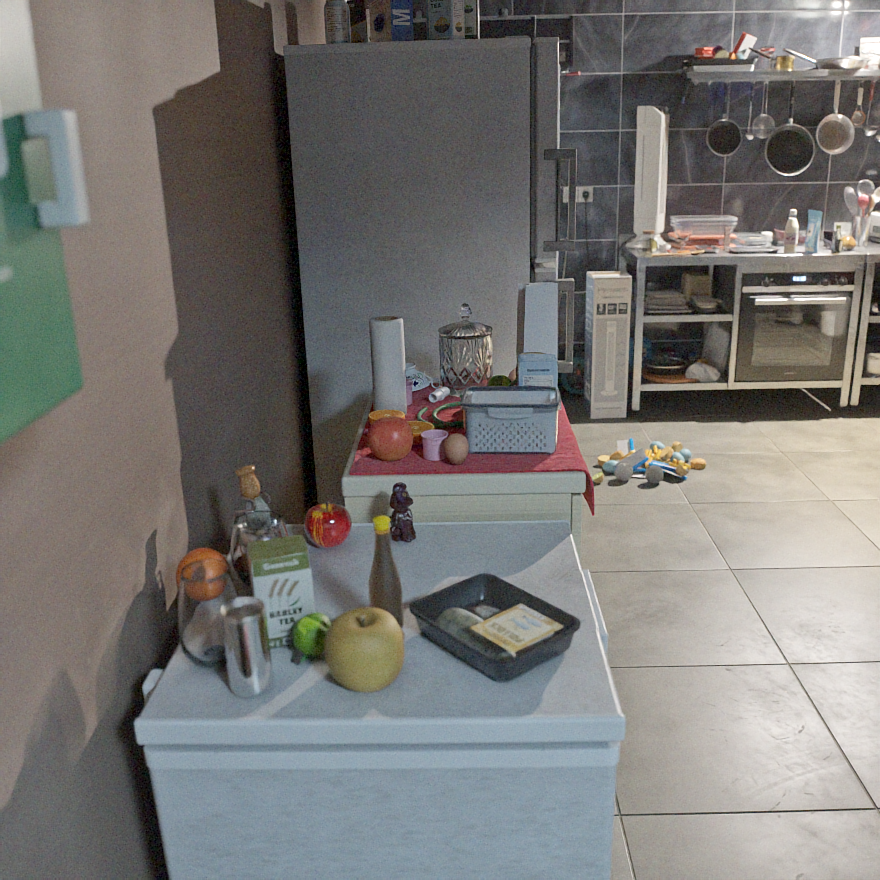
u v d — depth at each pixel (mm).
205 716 1021
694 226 5093
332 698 1050
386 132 2142
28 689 897
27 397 635
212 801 1047
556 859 1065
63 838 963
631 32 4763
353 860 1072
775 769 2138
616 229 5107
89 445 1063
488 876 1076
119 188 1168
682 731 2290
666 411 4920
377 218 2209
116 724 1122
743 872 1838
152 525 1273
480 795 1036
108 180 1132
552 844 1058
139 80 1245
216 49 1648
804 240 4907
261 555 1125
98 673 1072
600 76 4840
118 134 1166
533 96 2117
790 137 4863
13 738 864
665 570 3141
